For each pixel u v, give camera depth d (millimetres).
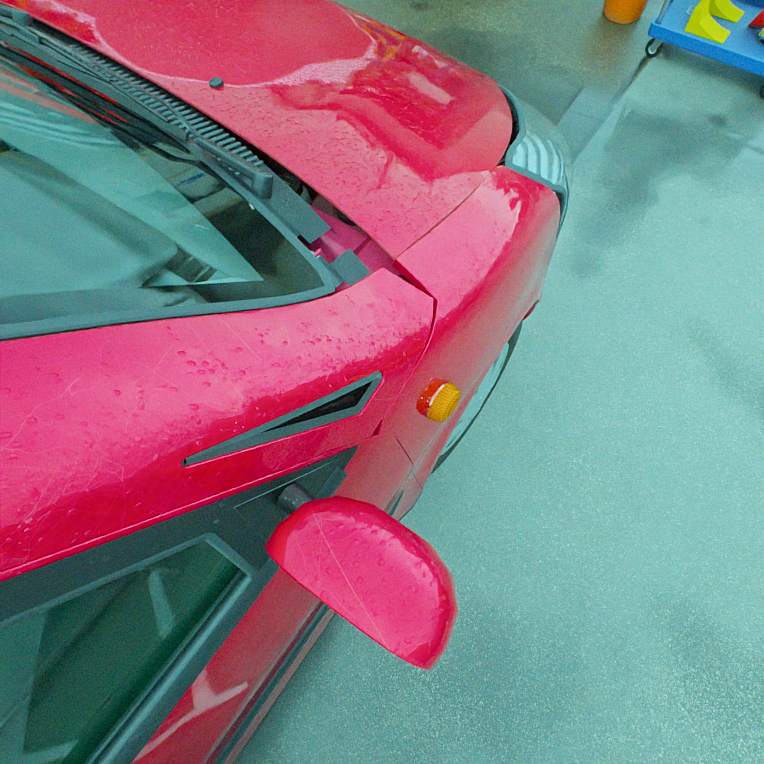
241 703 599
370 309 539
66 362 320
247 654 531
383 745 1185
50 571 297
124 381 335
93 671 426
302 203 616
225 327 410
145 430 328
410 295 587
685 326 1644
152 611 446
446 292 621
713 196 1871
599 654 1258
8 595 283
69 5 777
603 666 1248
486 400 1451
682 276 1725
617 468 1452
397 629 314
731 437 1488
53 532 291
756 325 1644
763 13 1987
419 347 576
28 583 289
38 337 318
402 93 815
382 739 1190
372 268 646
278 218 563
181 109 682
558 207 879
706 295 1693
